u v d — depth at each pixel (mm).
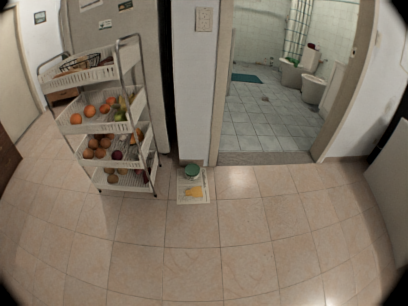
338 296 436
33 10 868
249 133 1515
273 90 2334
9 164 901
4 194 769
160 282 637
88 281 557
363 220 784
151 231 849
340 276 537
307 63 2219
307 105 2075
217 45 645
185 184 1096
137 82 815
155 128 1041
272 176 1156
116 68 450
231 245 803
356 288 417
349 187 1036
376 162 948
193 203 995
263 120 1688
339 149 1142
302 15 1869
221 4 503
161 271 683
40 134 1464
